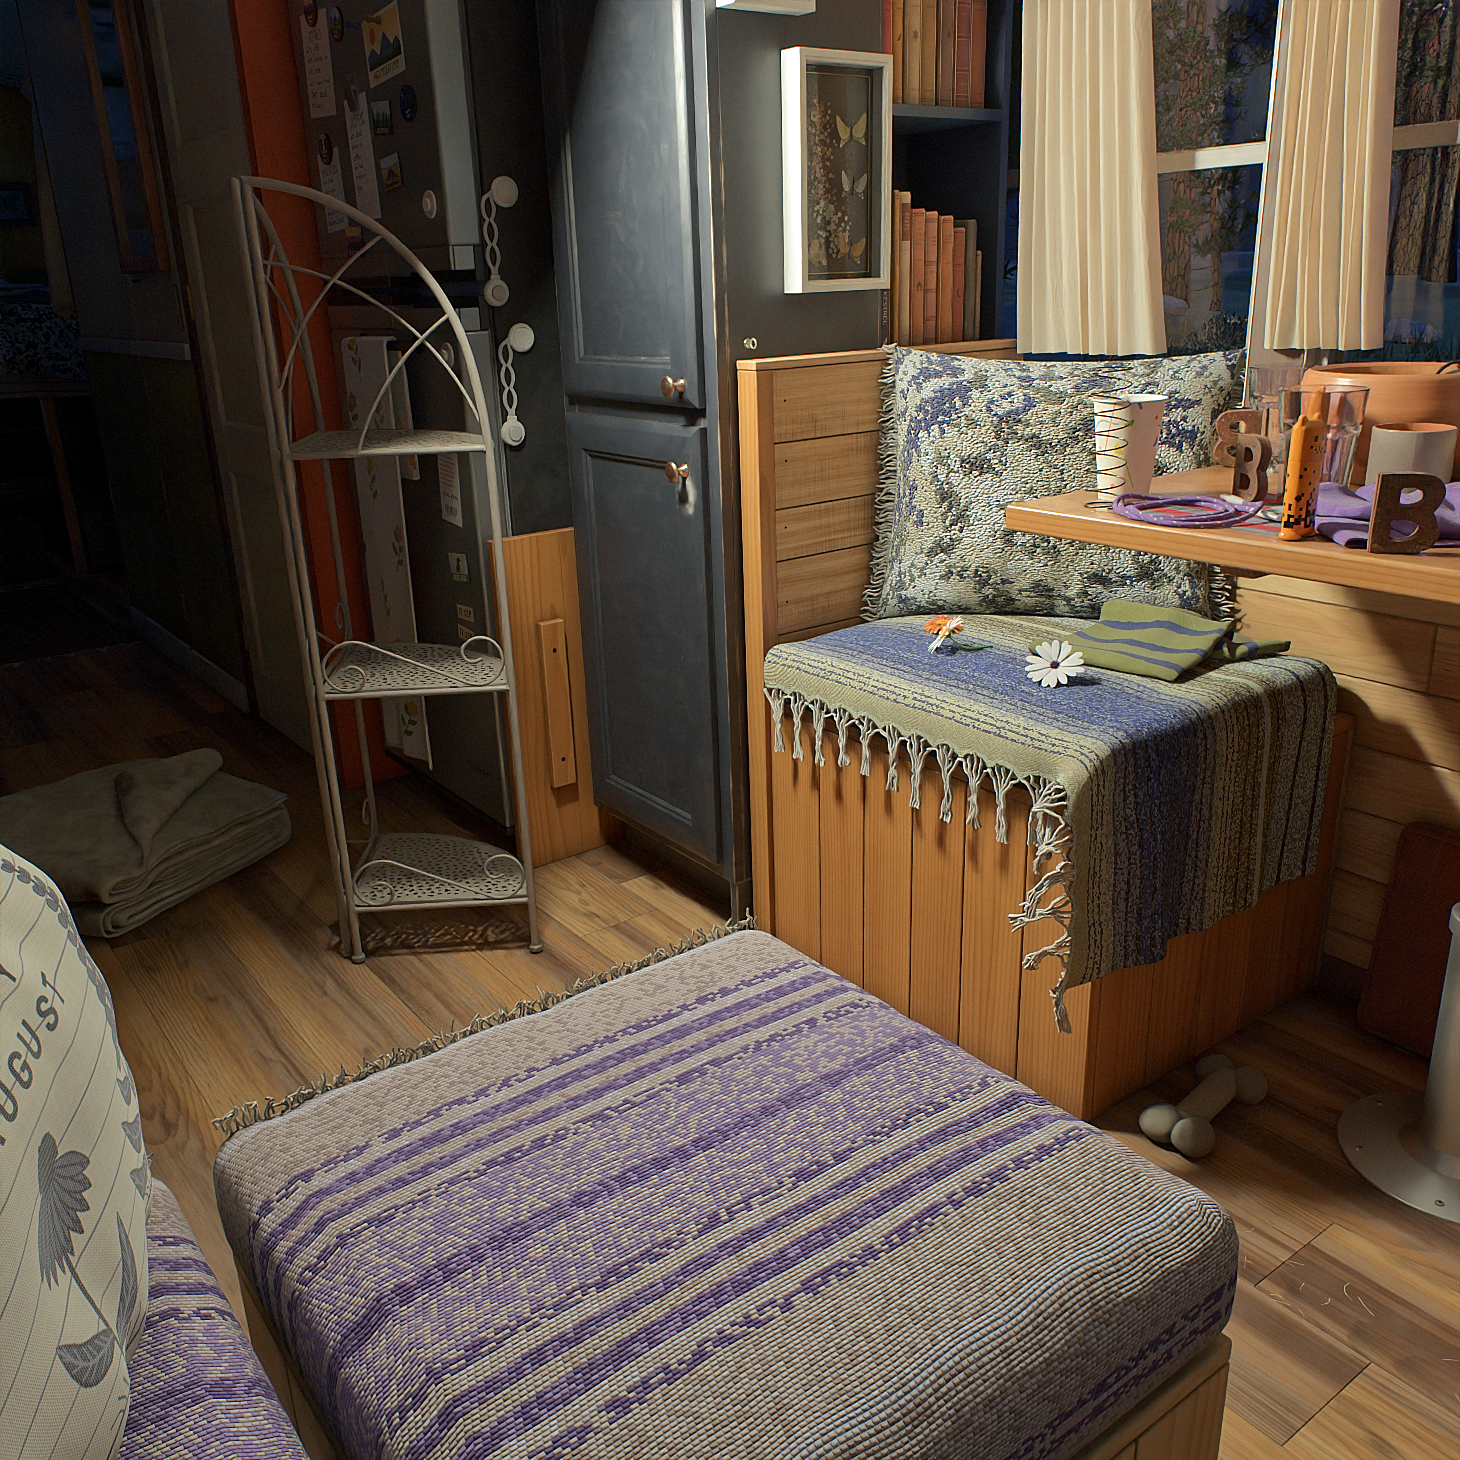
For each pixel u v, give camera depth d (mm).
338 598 2611
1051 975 1561
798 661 1787
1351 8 1484
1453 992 1420
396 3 1939
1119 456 1433
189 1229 831
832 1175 793
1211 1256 752
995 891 1606
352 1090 902
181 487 3254
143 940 2121
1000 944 1621
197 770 2399
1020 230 1933
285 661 2929
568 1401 642
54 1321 541
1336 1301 1301
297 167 2361
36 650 3883
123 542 3954
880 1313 687
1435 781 1665
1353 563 1154
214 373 2846
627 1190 785
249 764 2895
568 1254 736
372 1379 677
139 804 2240
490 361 2068
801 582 1881
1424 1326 1267
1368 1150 1506
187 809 2327
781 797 1931
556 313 2115
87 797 2319
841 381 1832
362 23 2045
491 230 2014
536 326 2100
